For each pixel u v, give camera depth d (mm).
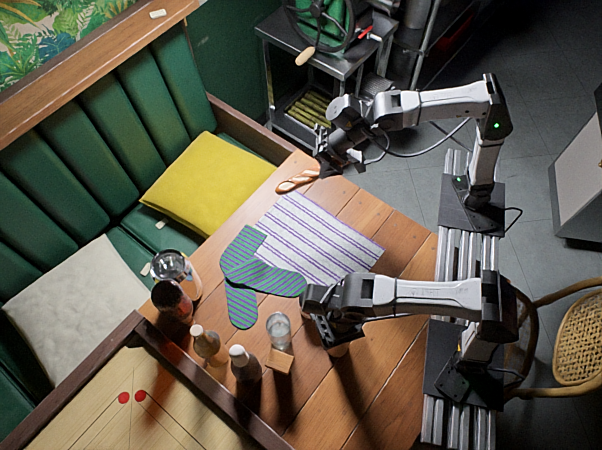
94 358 1090
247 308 1215
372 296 788
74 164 1432
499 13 2864
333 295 833
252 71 2144
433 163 2371
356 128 1005
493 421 1036
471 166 1159
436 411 1050
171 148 1733
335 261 1281
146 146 1627
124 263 1552
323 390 1114
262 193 1399
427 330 1183
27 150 1281
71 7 1264
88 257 1502
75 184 1471
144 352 1116
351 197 1387
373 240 1313
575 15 2931
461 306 711
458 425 1034
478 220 1276
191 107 1709
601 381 1070
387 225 1337
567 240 2140
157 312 1217
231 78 2043
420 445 1724
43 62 1288
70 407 1056
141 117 1570
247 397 1108
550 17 2925
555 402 1792
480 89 920
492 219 1277
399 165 2368
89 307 1395
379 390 1112
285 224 1342
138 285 1475
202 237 1667
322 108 2266
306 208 1368
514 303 752
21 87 1218
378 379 1124
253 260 1251
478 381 1074
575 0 3005
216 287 1252
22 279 1486
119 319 1396
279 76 2367
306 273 1264
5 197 1299
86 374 1072
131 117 1511
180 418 1041
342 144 1043
